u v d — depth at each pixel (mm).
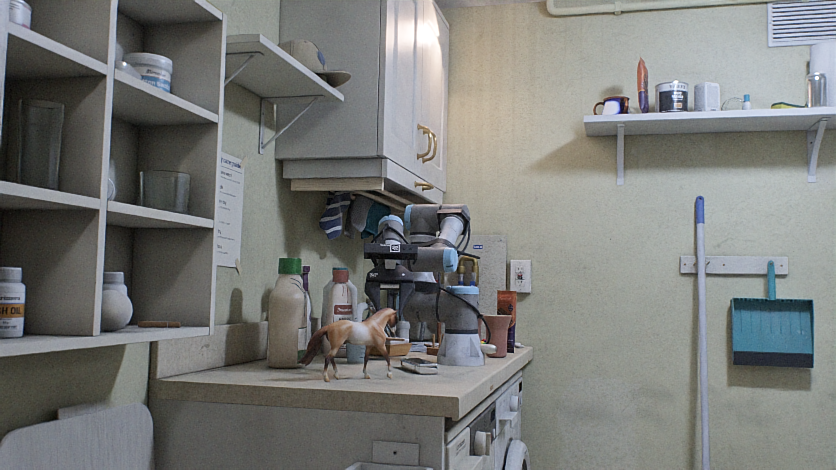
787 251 2521
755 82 2588
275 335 1792
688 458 2545
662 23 2680
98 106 1138
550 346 2685
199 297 1438
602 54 2723
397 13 2180
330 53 2099
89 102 1142
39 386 1247
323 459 1438
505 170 2775
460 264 2741
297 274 1866
